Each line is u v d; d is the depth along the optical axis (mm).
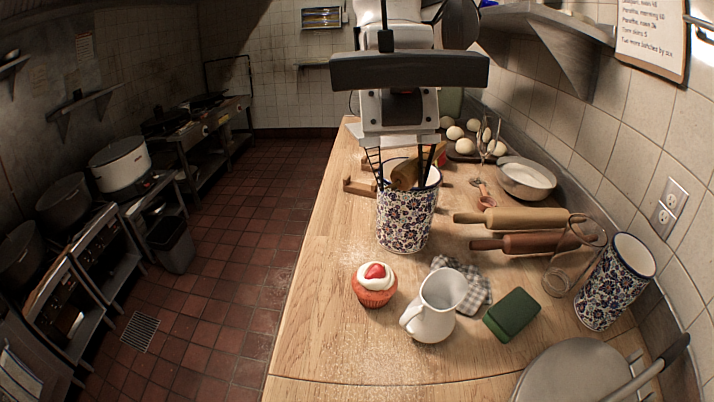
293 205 2203
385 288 386
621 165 406
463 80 181
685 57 138
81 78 1172
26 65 565
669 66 188
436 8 298
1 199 515
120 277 1211
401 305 418
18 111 604
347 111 1378
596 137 496
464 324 376
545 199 675
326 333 375
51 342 503
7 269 361
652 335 213
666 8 129
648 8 184
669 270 225
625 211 390
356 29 275
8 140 552
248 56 2867
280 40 2806
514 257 494
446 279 350
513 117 975
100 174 1210
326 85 3100
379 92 272
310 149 3173
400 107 262
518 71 888
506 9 458
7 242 432
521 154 890
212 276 1524
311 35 2767
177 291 1385
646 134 311
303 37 2783
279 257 1701
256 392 938
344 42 2800
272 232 1912
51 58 794
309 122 3376
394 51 186
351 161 870
